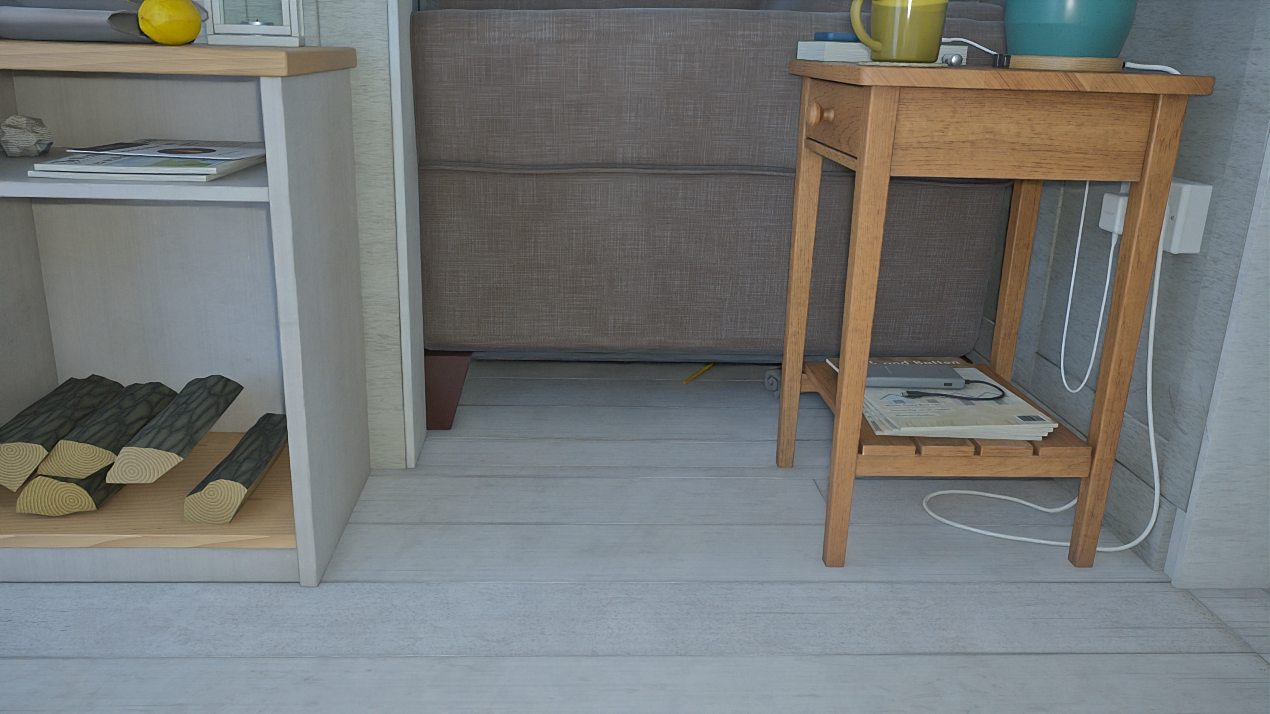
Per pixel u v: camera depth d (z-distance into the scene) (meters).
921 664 1.096
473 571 1.260
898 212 1.617
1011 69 1.160
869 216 1.154
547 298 1.645
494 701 1.014
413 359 1.522
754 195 1.594
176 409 1.282
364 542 1.323
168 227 1.397
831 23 1.480
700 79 1.501
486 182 1.565
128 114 1.349
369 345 1.493
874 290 1.182
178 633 1.113
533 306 1.648
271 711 0.990
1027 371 1.687
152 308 1.430
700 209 1.600
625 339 1.677
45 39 1.154
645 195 1.587
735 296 1.659
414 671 1.058
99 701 0.997
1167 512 1.283
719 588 1.237
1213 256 1.203
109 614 1.144
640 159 1.554
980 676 1.078
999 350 1.552
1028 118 1.136
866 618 1.182
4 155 1.257
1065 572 1.300
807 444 1.692
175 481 1.326
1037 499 1.510
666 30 1.468
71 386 1.370
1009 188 1.779
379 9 1.352
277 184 1.065
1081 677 1.082
